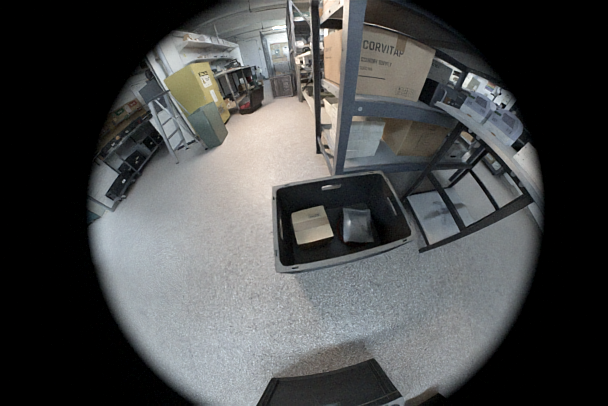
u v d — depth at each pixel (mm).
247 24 1865
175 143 1522
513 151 187
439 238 612
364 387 263
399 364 388
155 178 1317
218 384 314
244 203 953
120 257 650
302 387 321
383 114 409
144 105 1357
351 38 183
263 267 720
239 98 2303
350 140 624
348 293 636
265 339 509
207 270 694
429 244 621
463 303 487
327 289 653
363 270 694
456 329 413
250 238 812
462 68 415
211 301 595
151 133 1777
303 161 1156
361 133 593
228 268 710
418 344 430
